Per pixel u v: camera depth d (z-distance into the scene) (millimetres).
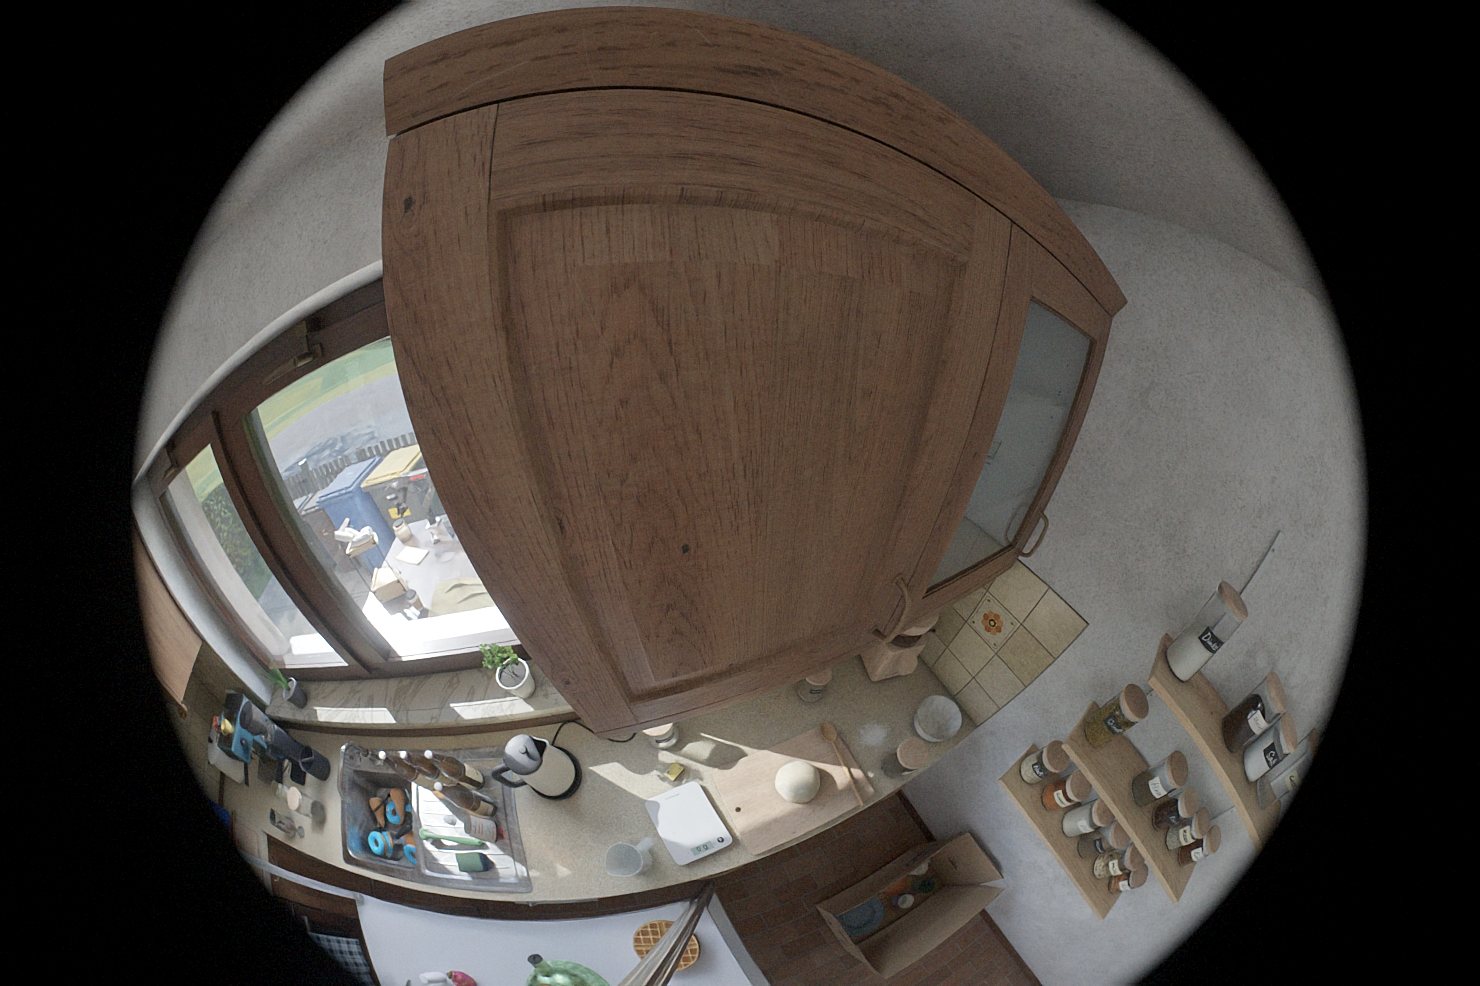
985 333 283
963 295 248
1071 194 320
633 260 156
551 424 194
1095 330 381
